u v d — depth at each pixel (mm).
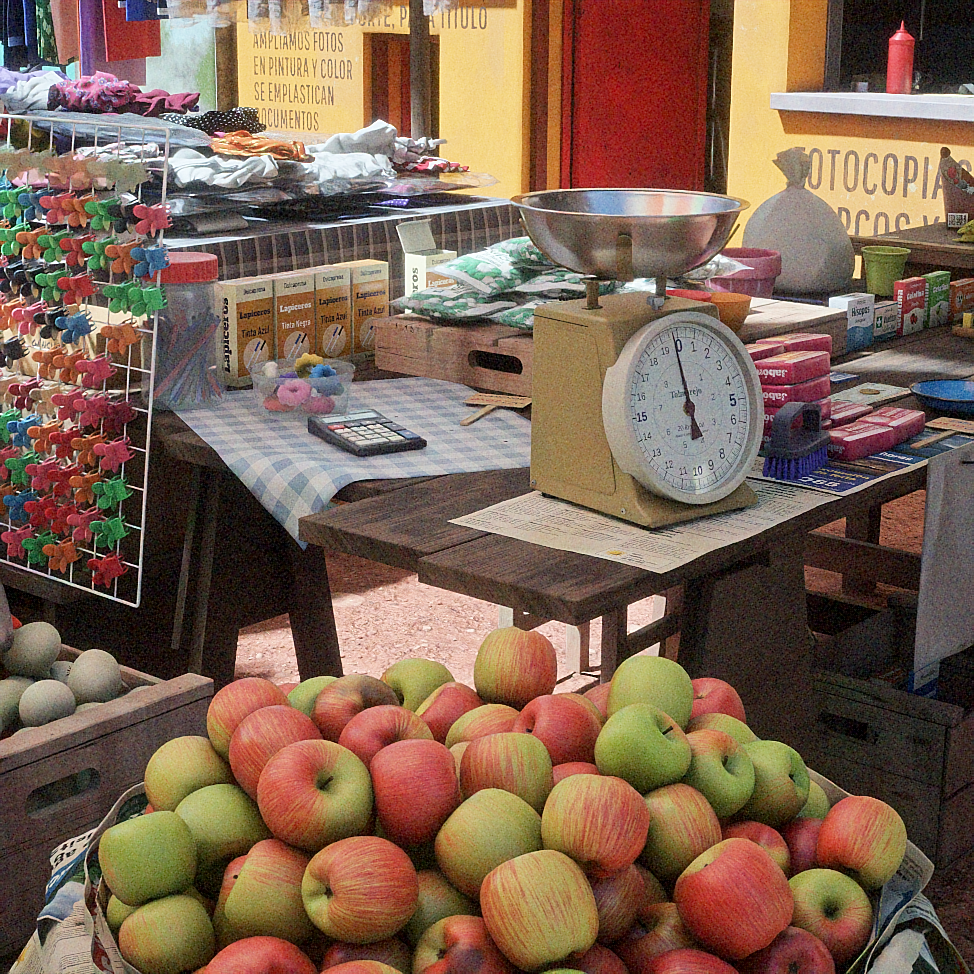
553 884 1270
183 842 1389
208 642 2713
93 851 1548
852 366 2912
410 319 2855
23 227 2662
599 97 6712
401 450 2370
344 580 4111
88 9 5849
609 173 6841
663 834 1442
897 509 4698
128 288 2513
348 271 2863
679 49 7063
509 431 2474
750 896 1313
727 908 1313
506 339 2702
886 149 5552
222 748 1518
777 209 3547
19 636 2245
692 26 7107
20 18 6093
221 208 4064
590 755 1531
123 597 2801
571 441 2092
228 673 2755
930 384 2672
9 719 2188
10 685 2193
